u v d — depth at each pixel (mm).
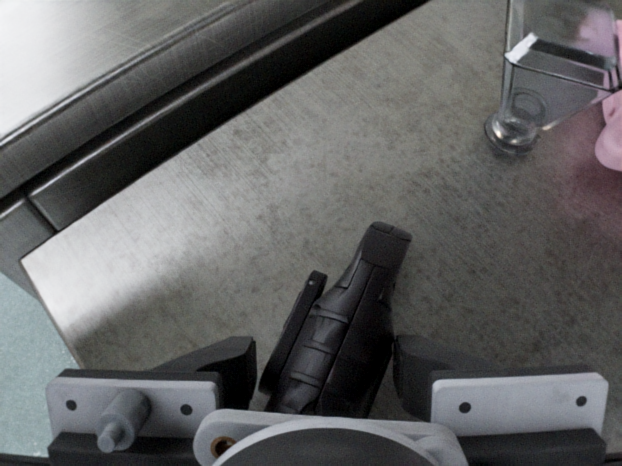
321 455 86
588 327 245
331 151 282
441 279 253
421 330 243
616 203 274
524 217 269
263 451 91
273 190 271
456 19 328
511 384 122
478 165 281
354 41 367
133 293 246
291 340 203
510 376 126
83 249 255
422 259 258
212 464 106
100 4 272
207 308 244
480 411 123
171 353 235
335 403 175
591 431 122
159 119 293
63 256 253
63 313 241
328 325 187
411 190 273
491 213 269
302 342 188
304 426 96
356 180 275
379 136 287
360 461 85
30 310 1155
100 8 271
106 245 256
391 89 301
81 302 243
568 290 253
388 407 228
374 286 192
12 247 283
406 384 178
